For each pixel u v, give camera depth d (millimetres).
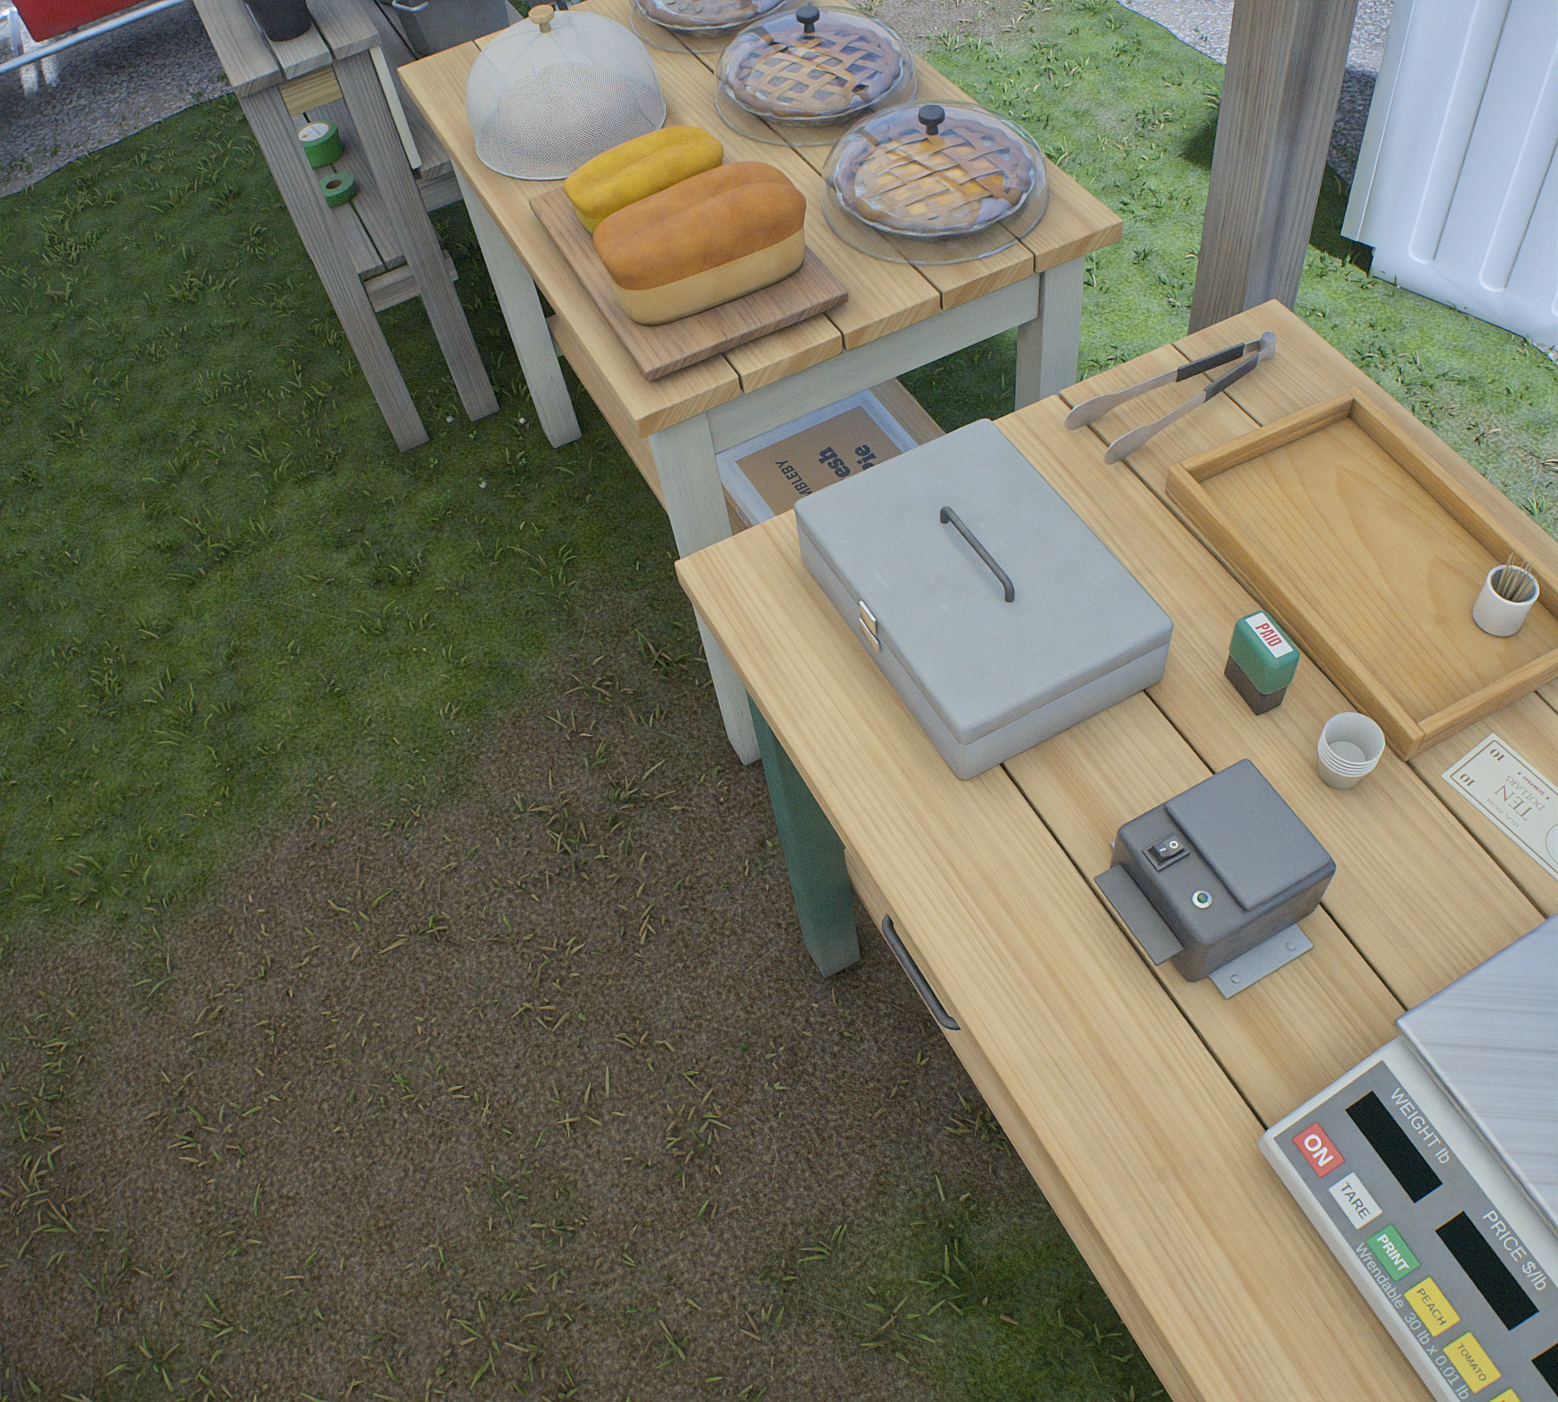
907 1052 1821
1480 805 1002
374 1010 1944
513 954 1973
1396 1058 818
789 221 1439
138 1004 1989
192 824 2172
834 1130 1769
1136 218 2801
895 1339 1605
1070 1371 1537
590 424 2609
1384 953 947
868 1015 1858
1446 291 2526
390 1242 1742
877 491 1155
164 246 3184
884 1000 1868
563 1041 1886
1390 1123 805
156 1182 1821
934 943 995
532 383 2439
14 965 2052
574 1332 1651
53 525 2640
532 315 2327
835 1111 1784
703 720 2176
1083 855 1022
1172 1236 852
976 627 1060
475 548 2454
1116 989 957
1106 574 1076
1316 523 1171
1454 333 2504
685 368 1481
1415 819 1005
